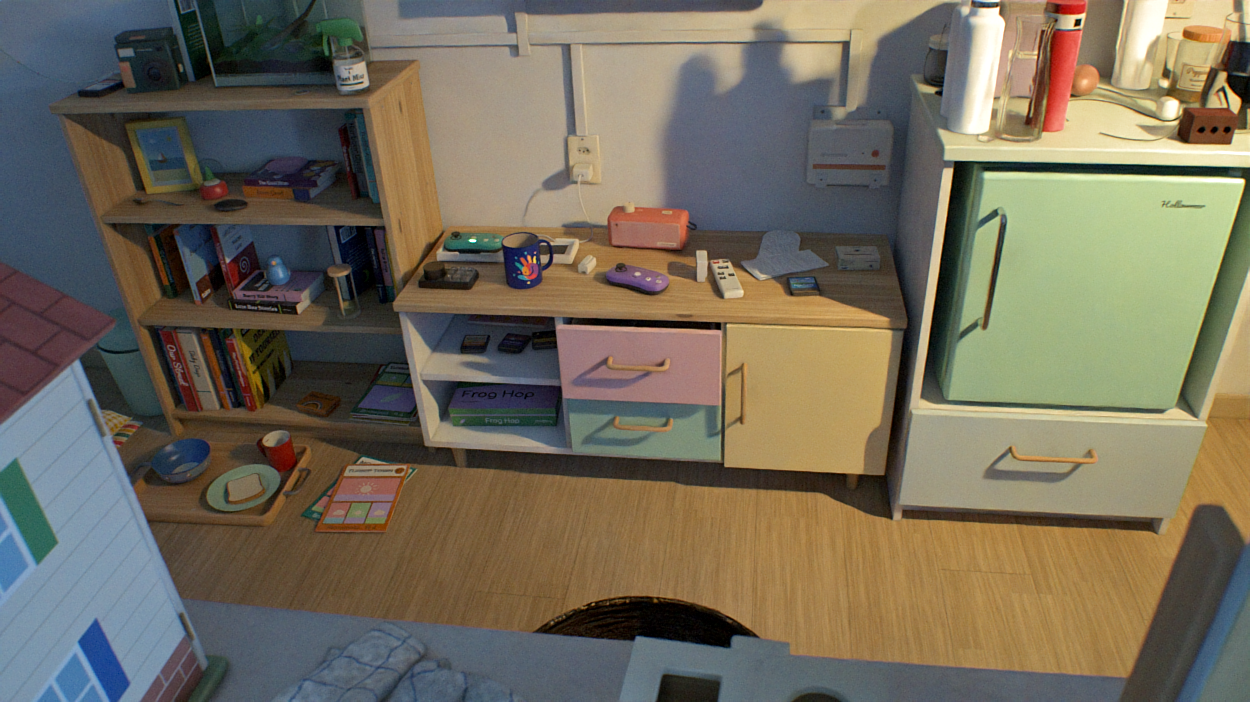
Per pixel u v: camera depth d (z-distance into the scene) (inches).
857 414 76.67
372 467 89.82
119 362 95.10
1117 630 68.73
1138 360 68.84
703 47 79.58
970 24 60.17
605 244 85.86
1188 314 66.27
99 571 24.80
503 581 76.53
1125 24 69.93
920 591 73.33
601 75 82.21
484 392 88.71
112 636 25.37
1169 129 63.16
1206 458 85.33
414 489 87.27
